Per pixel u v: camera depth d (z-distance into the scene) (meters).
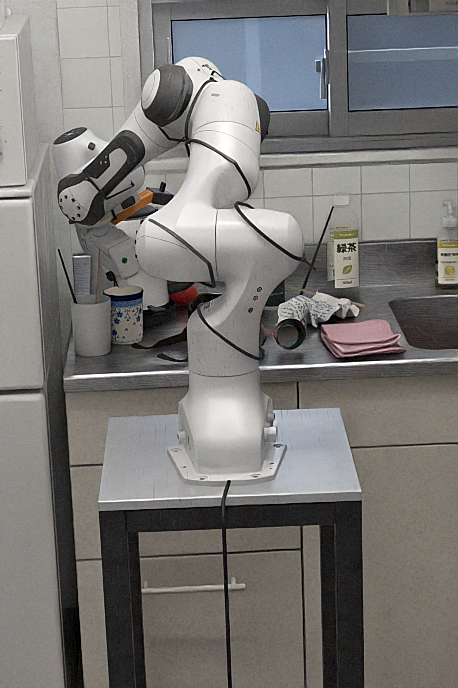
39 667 3.409
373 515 3.399
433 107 3.770
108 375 3.283
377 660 3.485
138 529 2.642
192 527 2.643
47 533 3.333
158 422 2.961
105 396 3.310
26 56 3.327
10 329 3.220
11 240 3.174
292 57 3.764
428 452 3.368
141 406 3.318
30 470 3.297
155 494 2.645
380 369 3.301
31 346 3.230
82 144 3.277
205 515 2.638
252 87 3.778
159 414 3.324
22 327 3.220
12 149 3.164
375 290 3.794
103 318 3.382
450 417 3.352
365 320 3.572
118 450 2.835
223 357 2.713
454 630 3.474
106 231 3.402
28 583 3.360
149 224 2.695
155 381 3.289
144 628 3.445
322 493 2.630
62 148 3.284
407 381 3.328
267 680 3.487
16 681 3.416
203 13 3.723
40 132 3.723
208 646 3.461
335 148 3.775
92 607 3.428
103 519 2.634
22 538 3.334
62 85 3.692
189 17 3.724
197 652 3.464
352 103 3.764
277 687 3.492
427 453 3.368
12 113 3.146
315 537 3.407
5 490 3.306
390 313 3.615
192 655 3.465
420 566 3.433
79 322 3.381
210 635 3.455
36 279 3.204
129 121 3.089
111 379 3.284
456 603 3.458
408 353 3.344
